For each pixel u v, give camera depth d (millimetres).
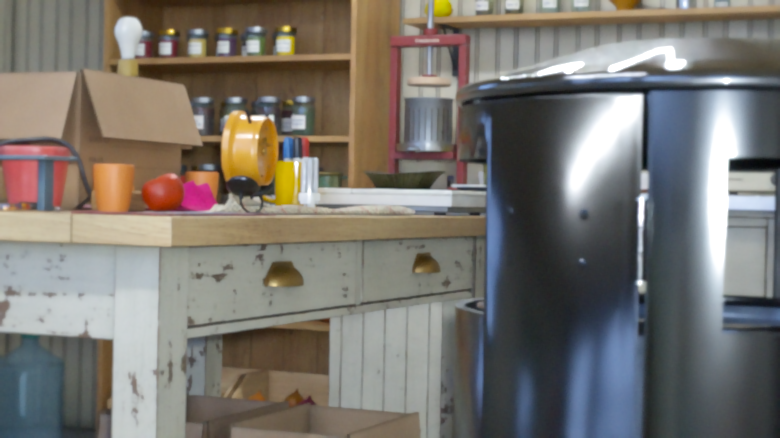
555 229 1113
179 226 1787
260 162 2168
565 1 4596
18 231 1862
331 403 4260
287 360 4973
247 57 4664
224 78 5076
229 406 3005
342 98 4890
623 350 1077
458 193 2728
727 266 3792
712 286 1052
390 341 4183
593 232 1091
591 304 1091
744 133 1047
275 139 2219
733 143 1048
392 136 4488
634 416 1072
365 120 4581
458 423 1242
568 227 1105
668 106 1062
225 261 1979
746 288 3772
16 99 2368
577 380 1098
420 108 4391
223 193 5077
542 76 1122
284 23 4981
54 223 1839
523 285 1138
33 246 1910
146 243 1783
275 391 4967
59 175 2193
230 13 5067
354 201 2765
